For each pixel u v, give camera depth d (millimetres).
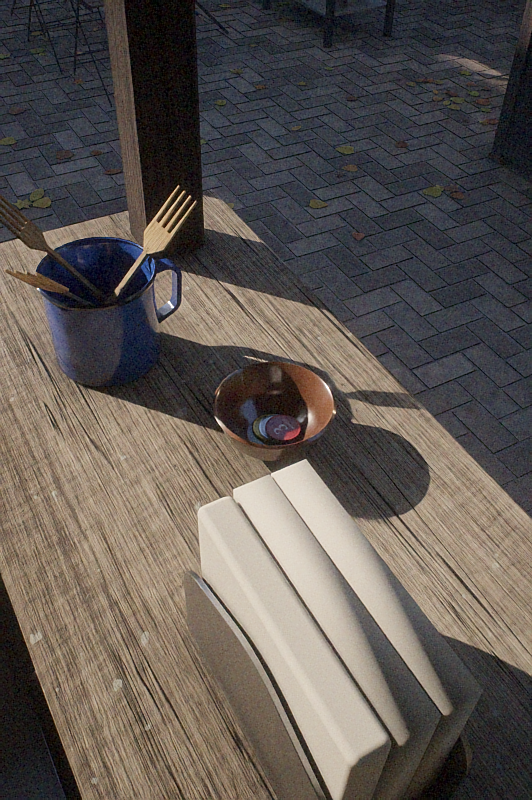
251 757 381
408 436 541
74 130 3628
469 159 3526
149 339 561
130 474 510
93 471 511
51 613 435
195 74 587
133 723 392
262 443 525
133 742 385
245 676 339
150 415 550
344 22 4806
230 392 528
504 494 506
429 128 3740
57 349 559
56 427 539
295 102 3924
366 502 498
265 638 306
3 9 4854
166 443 531
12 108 3782
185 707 398
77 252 569
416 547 474
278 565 325
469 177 3392
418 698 279
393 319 2652
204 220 739
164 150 616
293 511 339
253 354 600
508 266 2901
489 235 3062
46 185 3253
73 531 476
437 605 445
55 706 398
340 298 2731
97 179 3300
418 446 535
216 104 3876
